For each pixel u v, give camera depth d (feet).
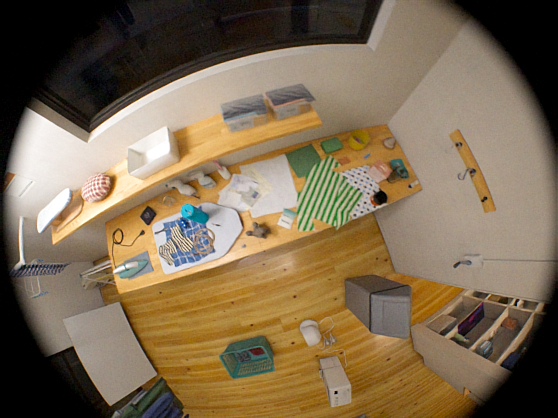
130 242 3.218
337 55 1.575
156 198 3.391
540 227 1.021
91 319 3.713
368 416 4.499
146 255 3.156
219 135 1.965
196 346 5.274
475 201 2.182
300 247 5.963
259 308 5.598
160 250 2.995
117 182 1.878
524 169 1.136
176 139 1.929
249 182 3.427
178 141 1.962
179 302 5.584
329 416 4.601
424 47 1.421
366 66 1.813
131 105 1.385
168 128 1.738
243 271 5.821
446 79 1.741
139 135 1.729
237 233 3.159
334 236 6.024
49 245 2.555
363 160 3.529
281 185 3.423
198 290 5.683
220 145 1.939
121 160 1.933
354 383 4.957
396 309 3.165
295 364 5.192
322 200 3.365
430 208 3.424
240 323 5.491
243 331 5.437
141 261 2.984
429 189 3.279
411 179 3.467
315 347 5.323
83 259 4.900
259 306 5.611
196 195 3.396
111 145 1.594
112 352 3.689
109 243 3.205
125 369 3.673
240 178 3.445
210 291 5.685
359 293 4.420
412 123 2.992
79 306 4.101
